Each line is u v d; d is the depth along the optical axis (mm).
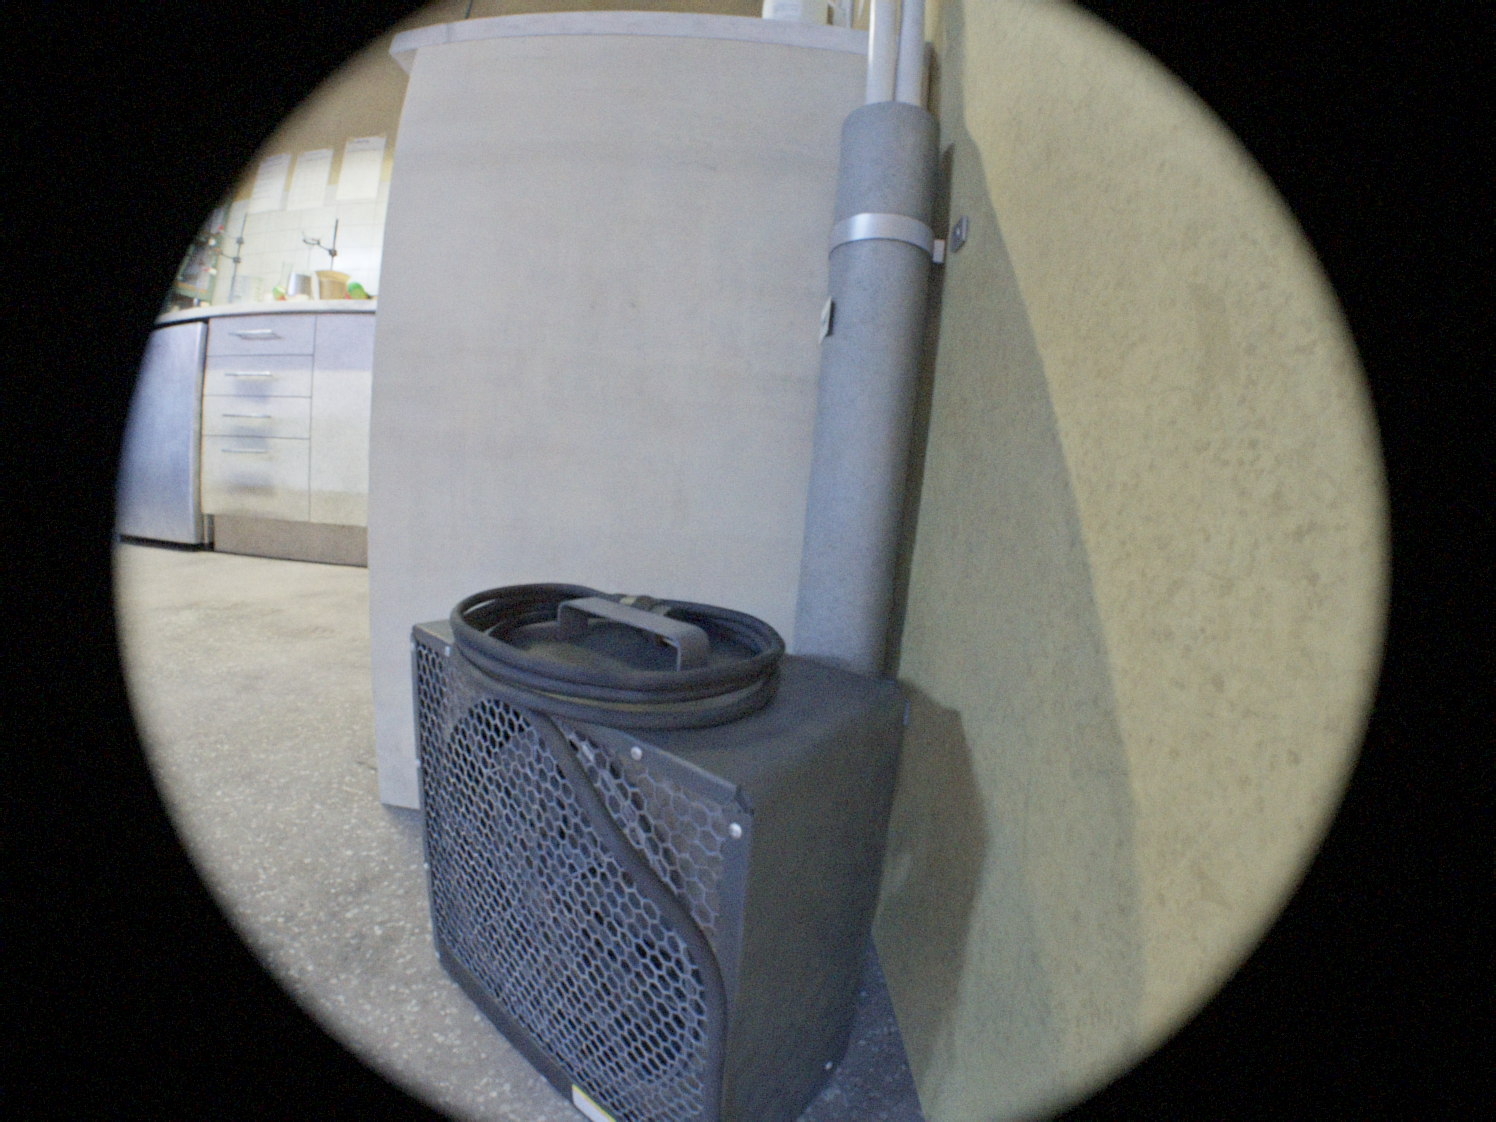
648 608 357
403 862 523
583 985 283
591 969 276
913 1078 352
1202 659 174
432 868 394
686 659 305
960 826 348
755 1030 235
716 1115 203
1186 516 187
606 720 237
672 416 560
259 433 1735
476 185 522
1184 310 190
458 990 389
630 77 511
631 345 549
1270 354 150
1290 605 141
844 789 271
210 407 1715
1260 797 142
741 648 381
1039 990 234
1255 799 143
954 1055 301
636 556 579
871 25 462
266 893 434
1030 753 278
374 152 2113
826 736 258
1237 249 161
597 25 501
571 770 218
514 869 315
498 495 567
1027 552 301
